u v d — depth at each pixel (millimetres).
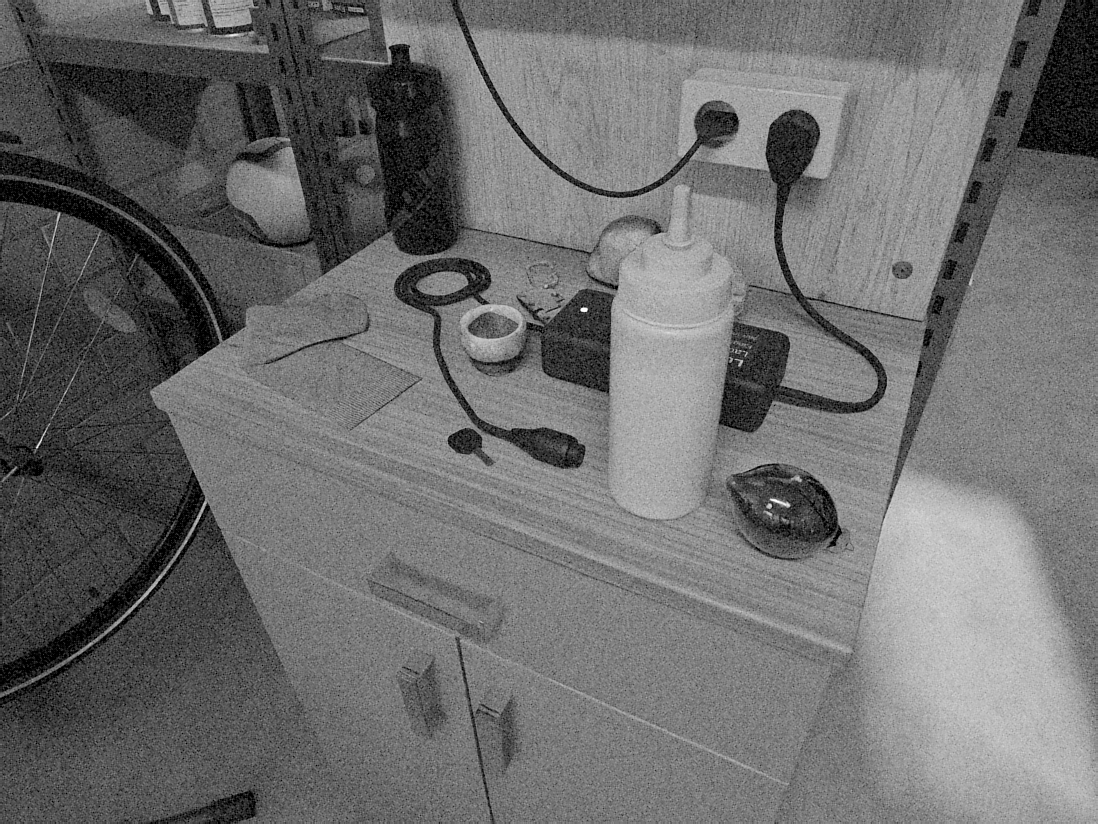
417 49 763
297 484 616
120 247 1328
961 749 1221
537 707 647
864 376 623
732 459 548
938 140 590
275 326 678
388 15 755
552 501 520
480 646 630
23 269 1231
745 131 613
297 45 889
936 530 1599
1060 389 1972
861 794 1171
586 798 712
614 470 496
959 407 1925
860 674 1337
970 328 2216
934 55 558
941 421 1883
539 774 730
